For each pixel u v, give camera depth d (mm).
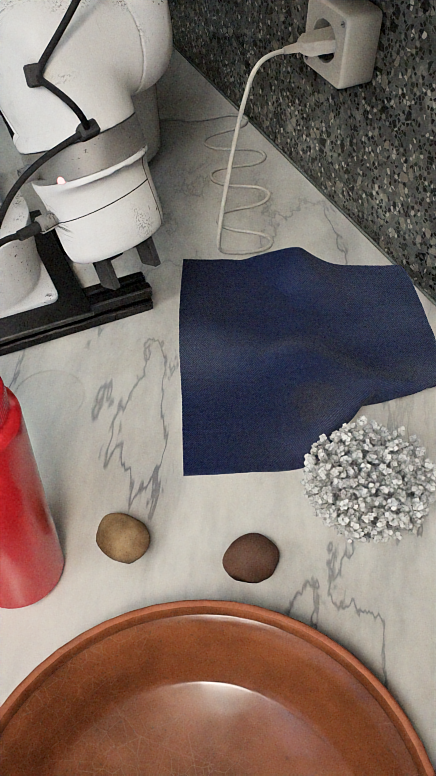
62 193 467
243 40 978
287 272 807
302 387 704
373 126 795
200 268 831
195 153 980
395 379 698
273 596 585
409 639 564
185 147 989
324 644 492
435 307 797
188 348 752
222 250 823
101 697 513
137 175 488
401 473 629
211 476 656
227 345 752
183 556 606
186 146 990
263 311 788
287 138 962
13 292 718
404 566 602
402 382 699
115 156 459
